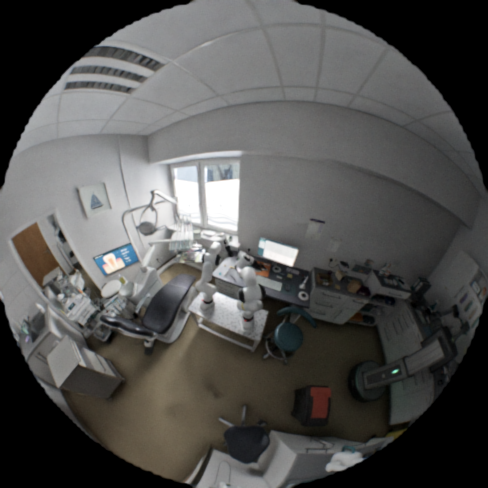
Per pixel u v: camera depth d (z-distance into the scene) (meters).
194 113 1.064
